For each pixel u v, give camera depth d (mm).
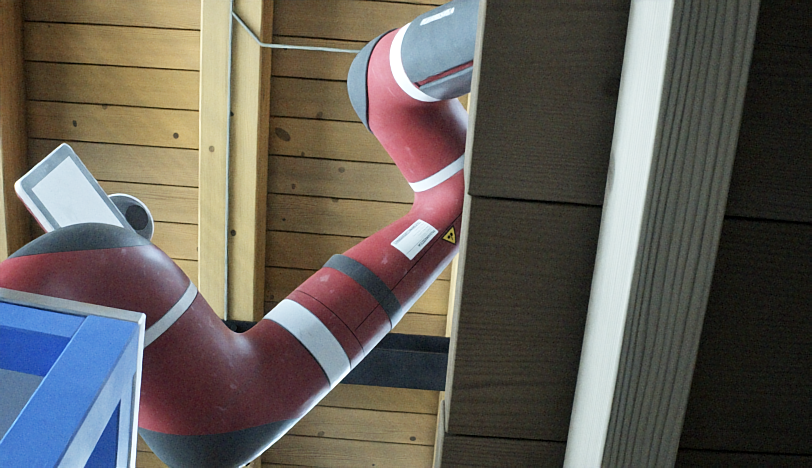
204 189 3455
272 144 3646
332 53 3529
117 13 3492
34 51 3541
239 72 3314
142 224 1312
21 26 3483
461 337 596
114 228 1006
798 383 603
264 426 1041
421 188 1202
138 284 974
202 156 3415
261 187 3546
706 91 452
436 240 1153
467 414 614
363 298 1107
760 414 611
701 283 484
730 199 564
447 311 3858
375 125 1182
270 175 3687
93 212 1190
